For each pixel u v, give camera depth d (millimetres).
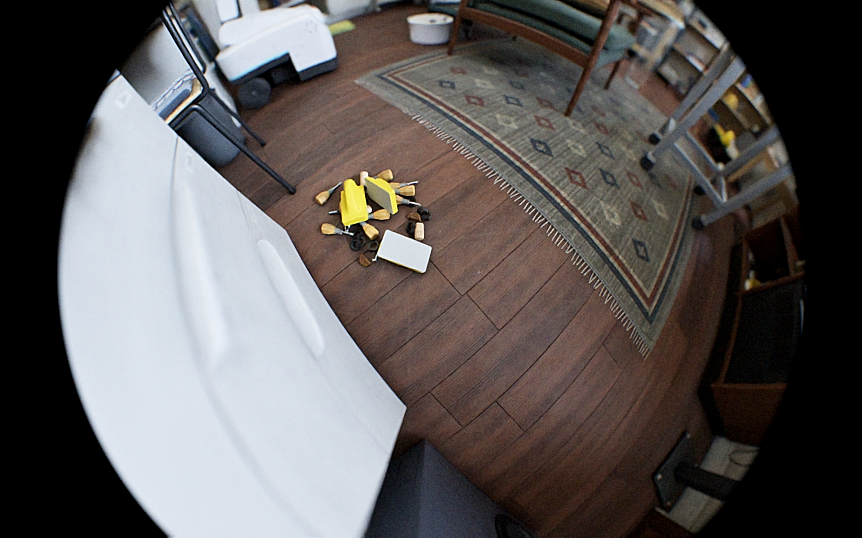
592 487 386
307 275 488
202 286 120
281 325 245
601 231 610
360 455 184
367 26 1172
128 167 79
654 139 748
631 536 268
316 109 788
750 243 488
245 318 184
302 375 213
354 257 586
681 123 428
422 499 226
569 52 534
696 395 434
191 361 92
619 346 512
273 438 114
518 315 544
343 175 667
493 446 449
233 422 94
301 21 534
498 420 469
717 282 564
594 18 437
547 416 467
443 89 804
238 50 495
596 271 572
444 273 574
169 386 66
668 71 1123
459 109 758
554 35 544
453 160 681
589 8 412
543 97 816
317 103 803
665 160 753
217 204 243
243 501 56
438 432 462
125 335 51
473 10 613
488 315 545
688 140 579
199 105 249
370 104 781
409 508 215
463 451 447
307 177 669
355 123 744
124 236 69
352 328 534
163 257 107
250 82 678
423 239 601
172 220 134
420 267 554
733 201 387
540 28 554
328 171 674
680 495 296
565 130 746
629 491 359
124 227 70
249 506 57
